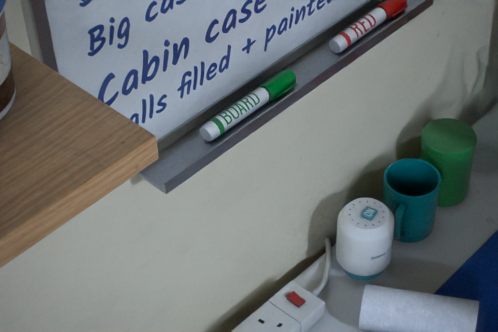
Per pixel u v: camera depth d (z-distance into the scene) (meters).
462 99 1.585
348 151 1.370
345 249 1.317
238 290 1.320
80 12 0.850
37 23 0.813
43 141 0.674
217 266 1.250
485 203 1.457
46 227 0.632
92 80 0.902
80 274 1.045
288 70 1.085
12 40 0.823
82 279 1.052
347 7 1.170
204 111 1.048
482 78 1.608
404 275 1.359
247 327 1.265
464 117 1.625
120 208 1.045
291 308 1.286
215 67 1.032
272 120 1.187
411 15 1.191
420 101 1.470
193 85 1.019
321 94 1.245
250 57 1.071
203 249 1.206
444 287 1.333
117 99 0.940
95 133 0.678
